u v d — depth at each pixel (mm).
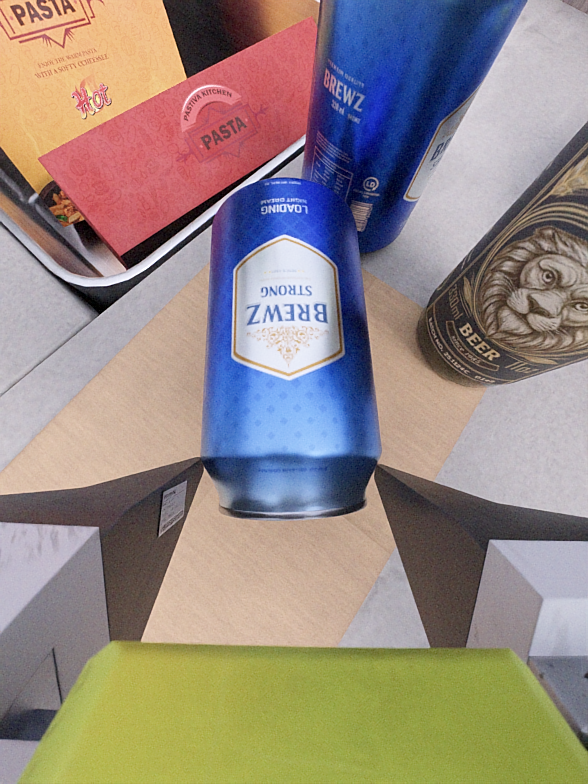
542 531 56
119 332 159
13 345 155
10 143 296
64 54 272
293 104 206
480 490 143
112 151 169
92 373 152
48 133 303
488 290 99
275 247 94
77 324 161
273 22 286
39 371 151
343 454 80
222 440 84
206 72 181
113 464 136
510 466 147
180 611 121
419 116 100
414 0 75
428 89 93
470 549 54
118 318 161
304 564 128
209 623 121
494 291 97
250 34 310
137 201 179
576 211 68
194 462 99
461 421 148
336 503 83
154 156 178
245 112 195
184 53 387
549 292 81
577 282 74
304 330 87
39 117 293
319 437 79
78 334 158
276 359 84
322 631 121
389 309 164
